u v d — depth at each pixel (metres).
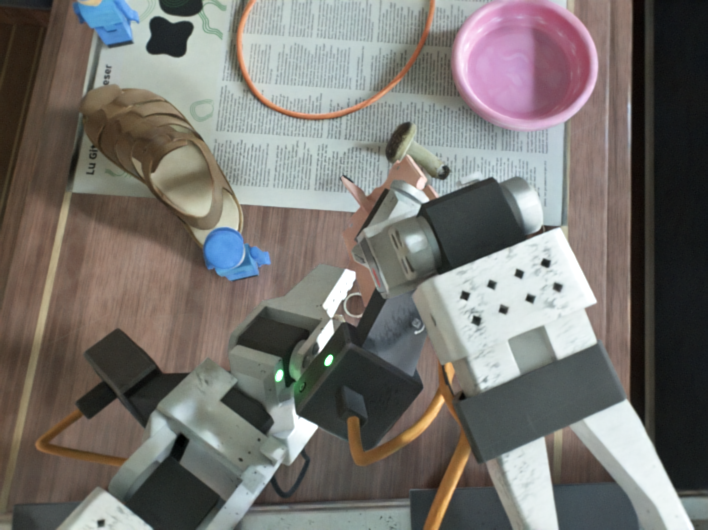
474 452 0.202
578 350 0.206
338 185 0.522
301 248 0.511
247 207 0.518
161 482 0.249
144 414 0.316
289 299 0.331
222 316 0.498
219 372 0.293
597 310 0.501
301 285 0.341
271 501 0.469
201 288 0.503
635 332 1.238
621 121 0.576
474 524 0.422
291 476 0.473
